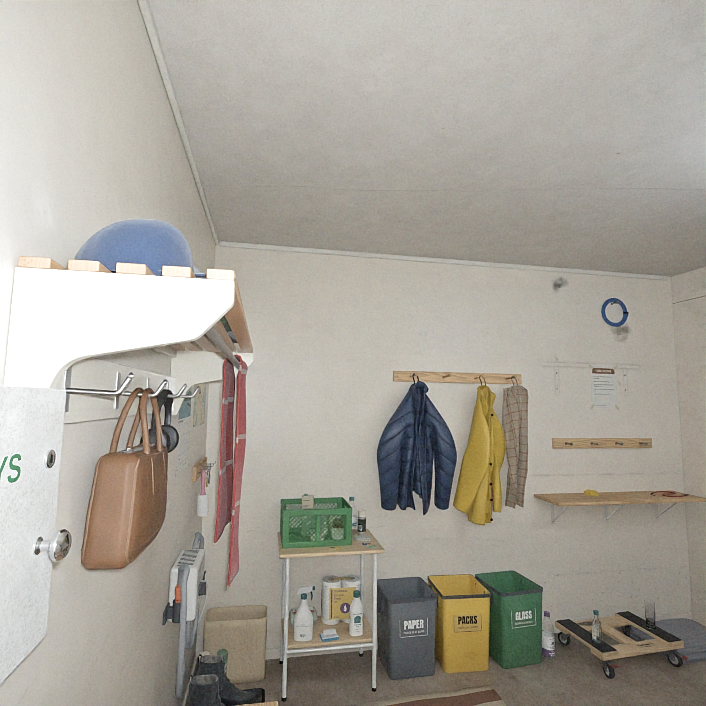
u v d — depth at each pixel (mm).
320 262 2885
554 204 2189
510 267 3118
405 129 1605
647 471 3180
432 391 2938
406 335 2944
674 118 1521
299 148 1735
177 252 726
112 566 798
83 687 886
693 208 2210
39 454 499
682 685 2388
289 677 2407
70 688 824
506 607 2534
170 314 626
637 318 3297
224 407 1367
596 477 3099
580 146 1694
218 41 1223
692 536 3145
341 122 1570
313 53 1260
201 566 1811
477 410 2831
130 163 1066
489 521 2791
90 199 838
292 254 2856
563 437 3083
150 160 1238
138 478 839
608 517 3052
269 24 1165
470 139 1660
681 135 1616
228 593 2579
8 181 576
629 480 3146
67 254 751
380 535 2777
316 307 2850
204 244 2303
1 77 554
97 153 864
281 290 2818
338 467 2772
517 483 2856
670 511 3182
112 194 953
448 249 2853
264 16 1141
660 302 3349
